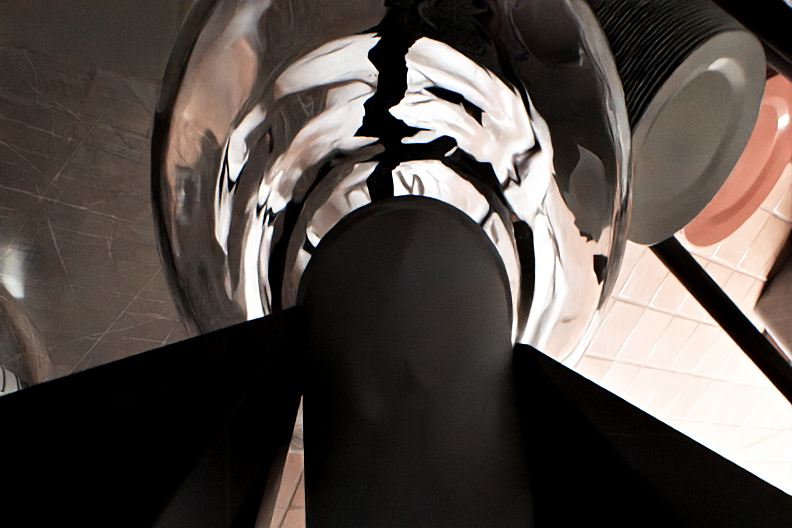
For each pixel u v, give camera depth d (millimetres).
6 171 244
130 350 309
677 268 1234
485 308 98
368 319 92
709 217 1373
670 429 77
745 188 1379
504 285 112
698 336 2513
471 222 106
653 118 1010
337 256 104
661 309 2295
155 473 50
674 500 62
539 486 89
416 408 82
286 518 1968
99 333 297
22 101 234
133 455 52
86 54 230
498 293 105
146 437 55
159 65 244
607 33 1032
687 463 70
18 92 232
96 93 243
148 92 251
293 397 95
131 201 271
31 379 234
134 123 255
